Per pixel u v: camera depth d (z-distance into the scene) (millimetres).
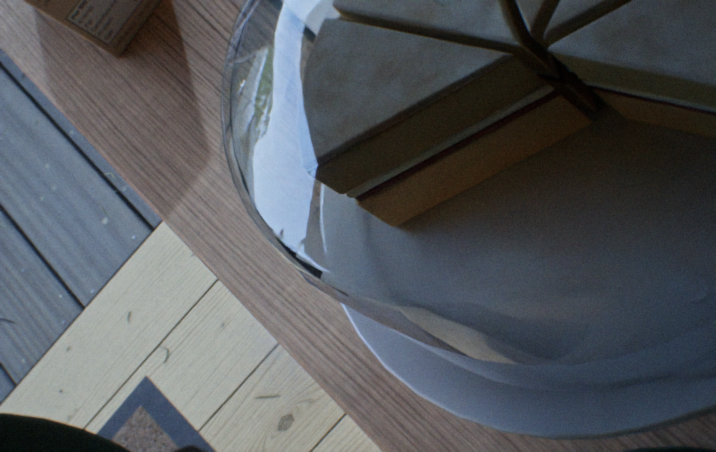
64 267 2234
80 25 898
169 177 866
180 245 2128
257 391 1964
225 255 823
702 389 558
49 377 2168
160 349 2077
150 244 2159
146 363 2081
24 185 2347
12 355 2225
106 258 2195
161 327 2091
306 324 777
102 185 2255
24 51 977
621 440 663
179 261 2118
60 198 2293
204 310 2061
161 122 886
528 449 685
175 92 889
